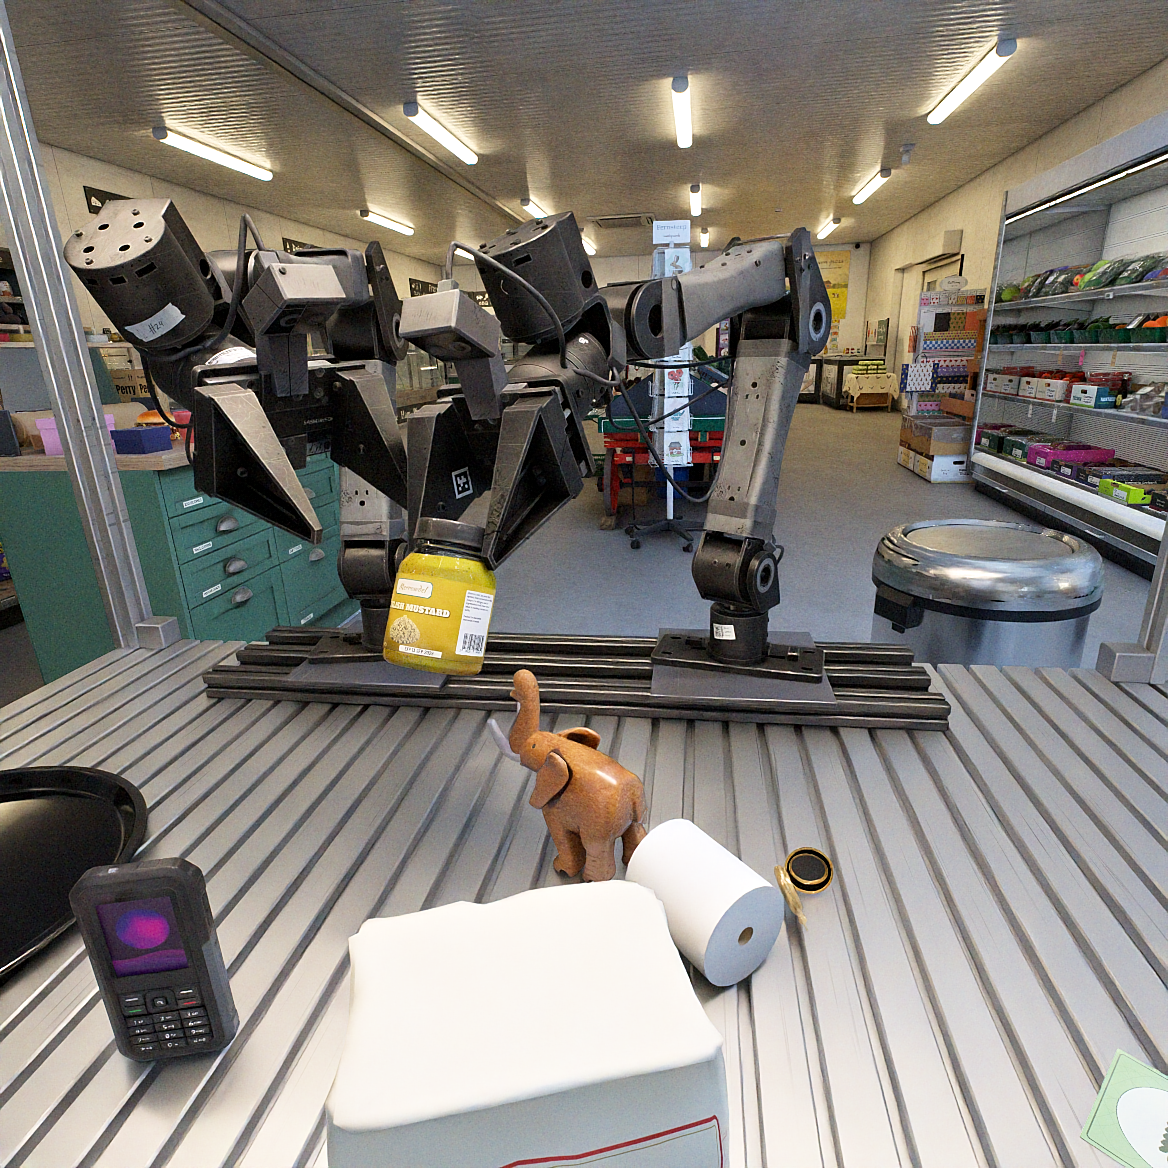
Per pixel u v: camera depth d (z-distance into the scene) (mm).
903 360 11832
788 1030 413
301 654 889
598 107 5543
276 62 4504
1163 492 3559
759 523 735
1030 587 1277
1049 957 456
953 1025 413
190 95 5008
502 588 3599
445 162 6971
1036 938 471
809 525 4636
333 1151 187
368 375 483
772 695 732
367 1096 188
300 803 641
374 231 10639
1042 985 450
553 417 425
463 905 249
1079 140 6076
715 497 755
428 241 11738
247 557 2407
